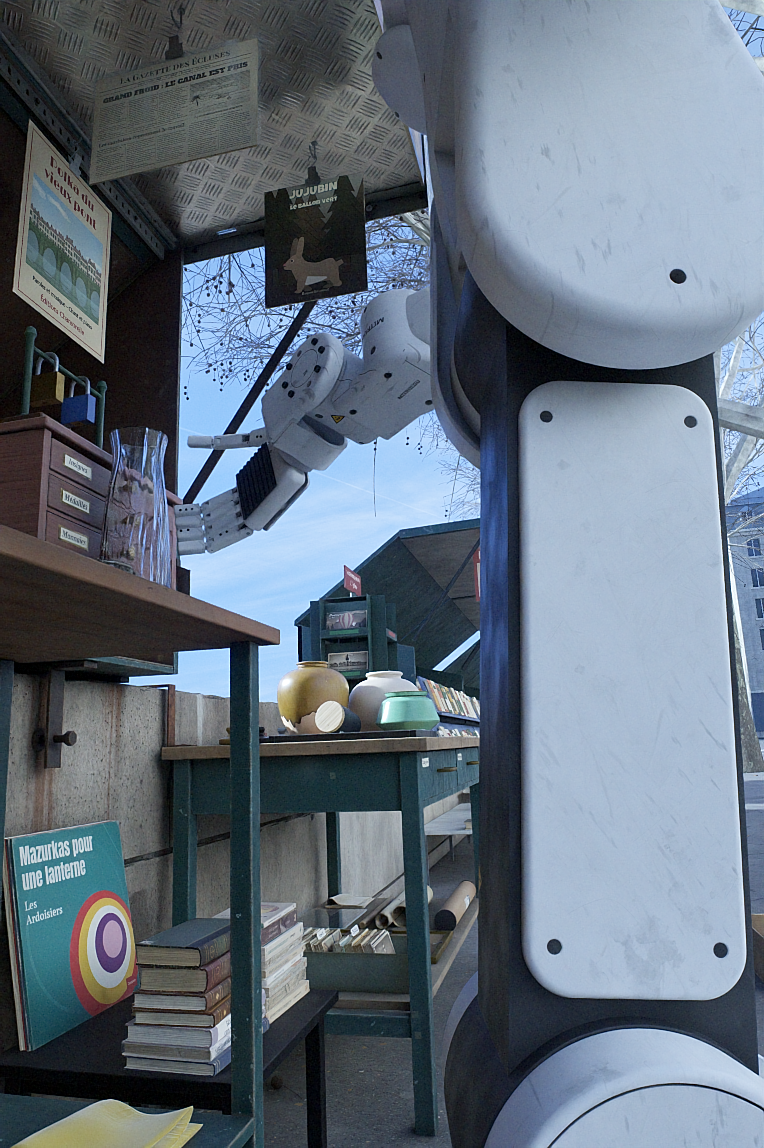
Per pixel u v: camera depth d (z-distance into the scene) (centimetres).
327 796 164.8
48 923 126.1
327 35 136.2
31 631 88.4
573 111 34.0
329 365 72.7
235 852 96.8
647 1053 27.8
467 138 34.2
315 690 206.4
